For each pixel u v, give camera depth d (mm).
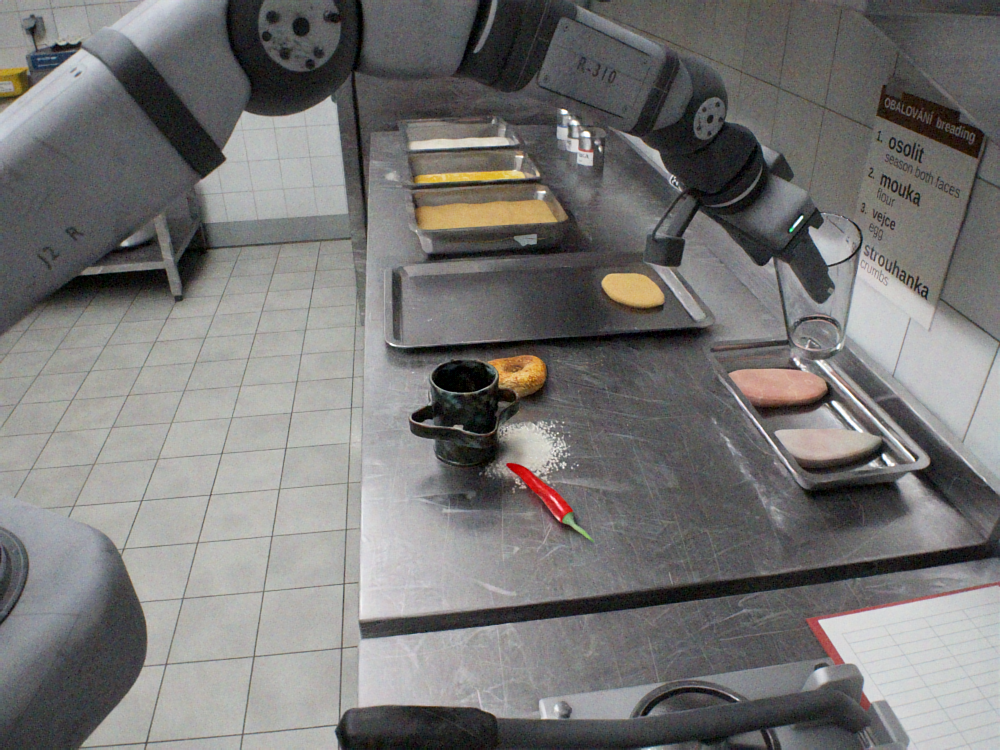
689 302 1268
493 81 423
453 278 1381
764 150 619
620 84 465
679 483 887
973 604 713
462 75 417
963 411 861
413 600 741
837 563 773
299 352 2933
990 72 645
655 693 574
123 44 305
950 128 830
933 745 588
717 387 1064
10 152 297
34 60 2829
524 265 1416
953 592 728
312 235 3911
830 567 772
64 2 3175
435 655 685
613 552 793
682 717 514
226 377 2782
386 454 943
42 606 383
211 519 2124
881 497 858
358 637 1771
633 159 1926
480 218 1580
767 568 769
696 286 1351
